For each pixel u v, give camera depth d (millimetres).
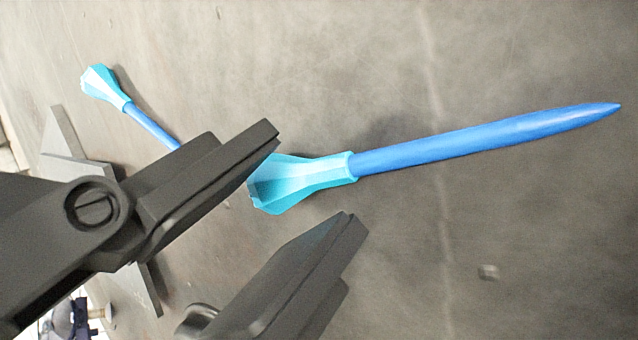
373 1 73
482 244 74
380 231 94
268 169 99
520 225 67
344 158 84
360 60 81
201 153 77
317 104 95
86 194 57
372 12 74
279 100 104
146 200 58
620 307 56
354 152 91
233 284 170
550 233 63
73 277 69
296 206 116
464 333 85
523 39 56
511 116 61
